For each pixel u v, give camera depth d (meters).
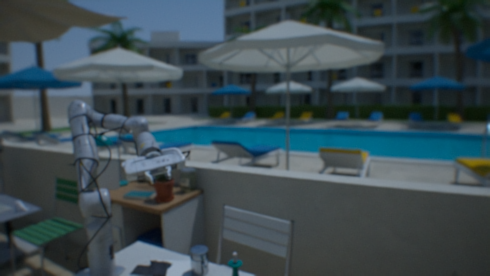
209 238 2.052
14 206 1.835
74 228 2.216
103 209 1.027
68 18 2.708
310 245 1.699
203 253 1.076
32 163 3.145
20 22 2.916
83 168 1.063
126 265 1.162
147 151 1.048
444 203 1.338
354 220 1.561
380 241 1.506
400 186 1.459
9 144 3.476
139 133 1.116
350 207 1.564
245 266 1.935
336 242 1.622
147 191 1.906
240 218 1.640
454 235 1.327
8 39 3.163
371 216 1.516
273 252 1.504
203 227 2.037
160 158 0.990
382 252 1.506
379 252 1.514
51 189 3.003
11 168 3.443
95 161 1.113
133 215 1.928
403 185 1.475
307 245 1.708
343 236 1.600
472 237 1.286
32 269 2.362
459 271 1.326
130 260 1.201
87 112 1.213
